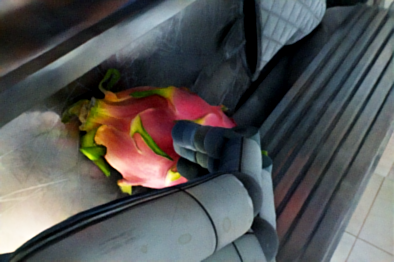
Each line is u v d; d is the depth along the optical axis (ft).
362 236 2.533
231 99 1.343
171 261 0.277
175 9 0.668
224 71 1.208
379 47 1.392
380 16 1.605
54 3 0.567
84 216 0.274
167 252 0.274
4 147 0.634
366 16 1.622
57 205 0.802
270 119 1.255
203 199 0.301
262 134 1.160
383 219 2.609
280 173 1.071
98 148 0.655
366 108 1.234
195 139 0.484
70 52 0.517
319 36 1.589
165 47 0.897
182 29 0.925
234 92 1.341
